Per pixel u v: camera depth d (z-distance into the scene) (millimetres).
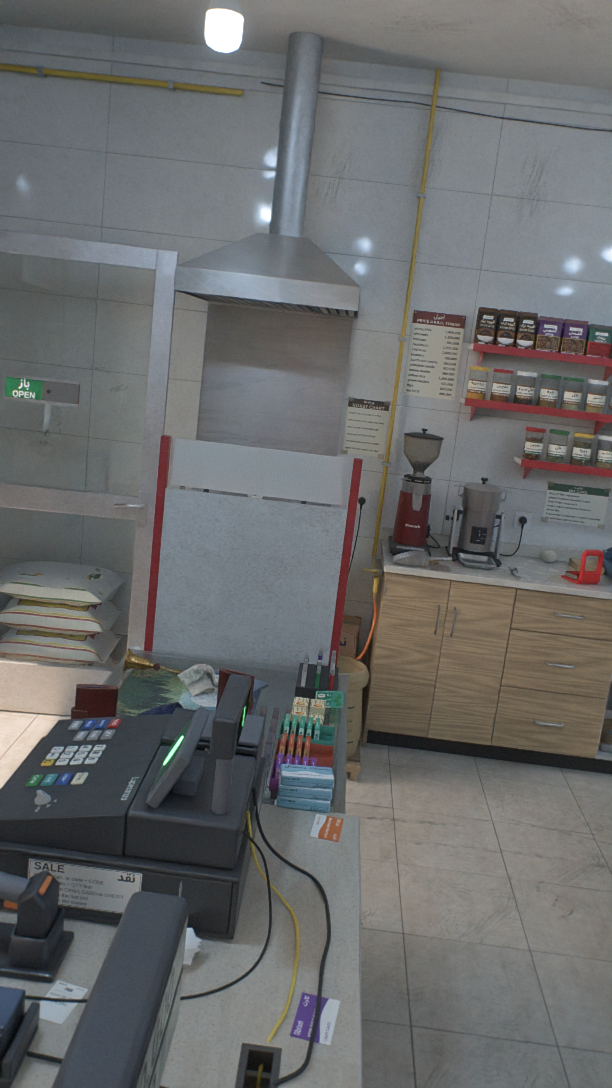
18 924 1237
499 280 4266
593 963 2843
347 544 2477
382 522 4532
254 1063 1162
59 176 4277
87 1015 556
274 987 1275
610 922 3068
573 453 4262
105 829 1346
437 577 3980
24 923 1235
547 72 3947
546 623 4017
